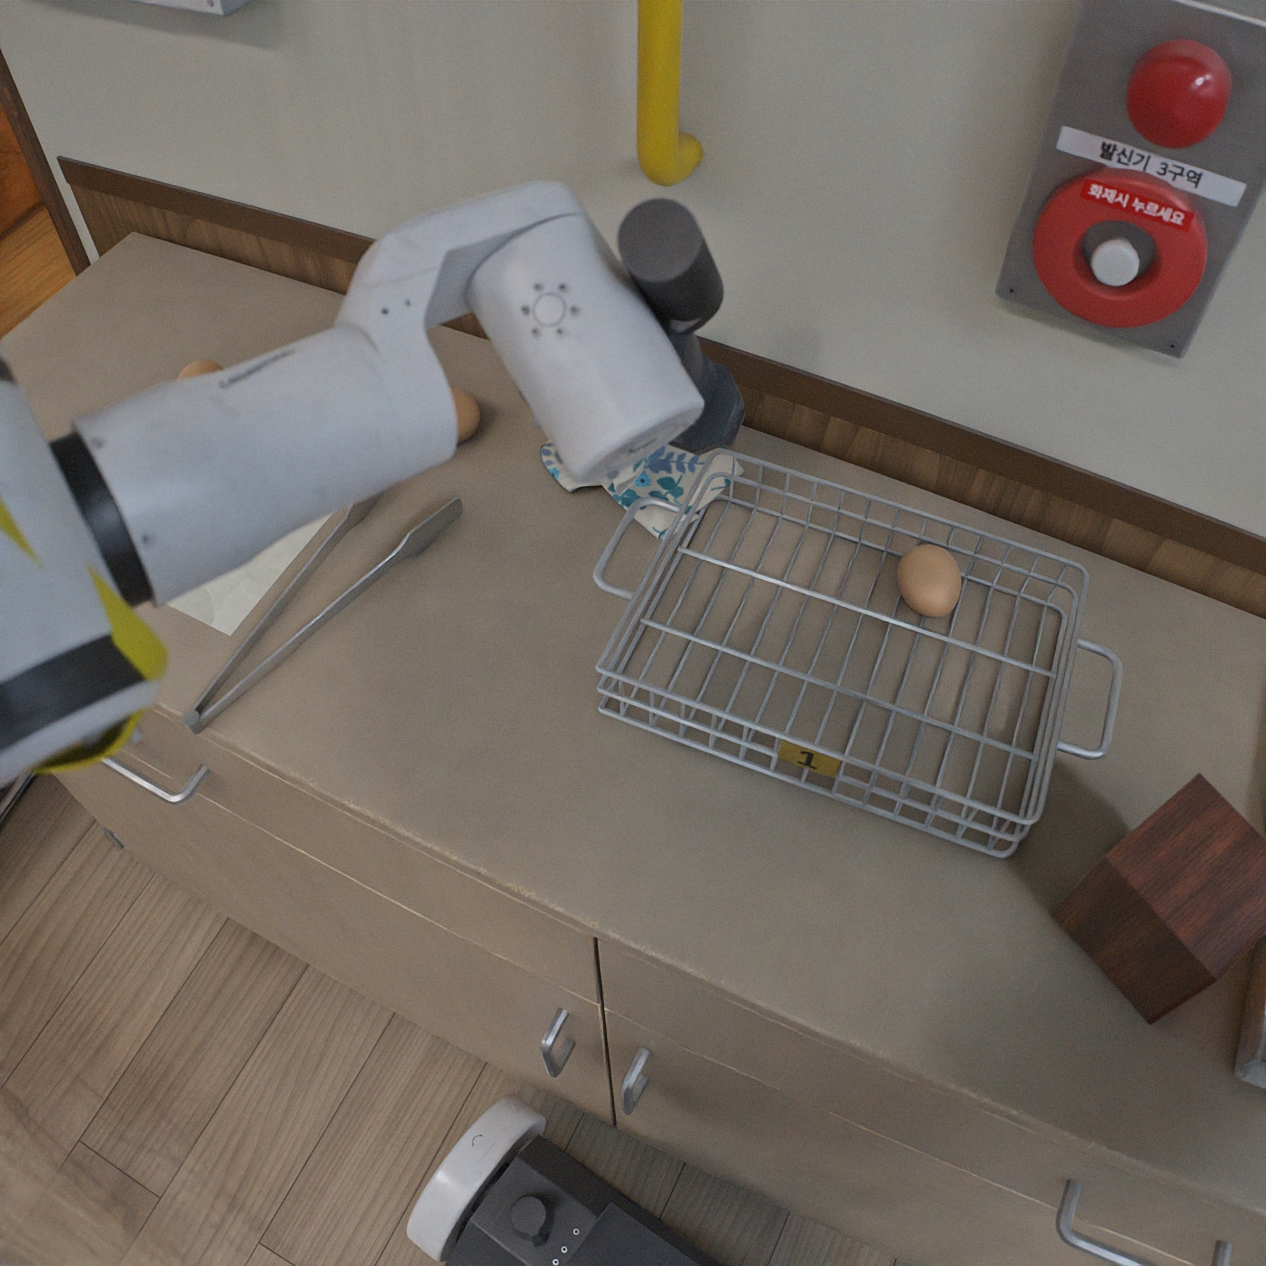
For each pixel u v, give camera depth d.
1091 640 0.709
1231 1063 0.539
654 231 0.408
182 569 0.340
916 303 0.675
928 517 0.704
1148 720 0.671
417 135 0.747
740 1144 0.917
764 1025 0.590
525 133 0.706
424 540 0.736
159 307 0.904
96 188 0.955
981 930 0.586
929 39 0.539
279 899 1.008
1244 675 0.694
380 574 0.716
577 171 0.713
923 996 0.563
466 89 0.697
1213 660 0.701
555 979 0.725
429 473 0.785
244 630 0.696
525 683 0.678
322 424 0.358
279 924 1.138
